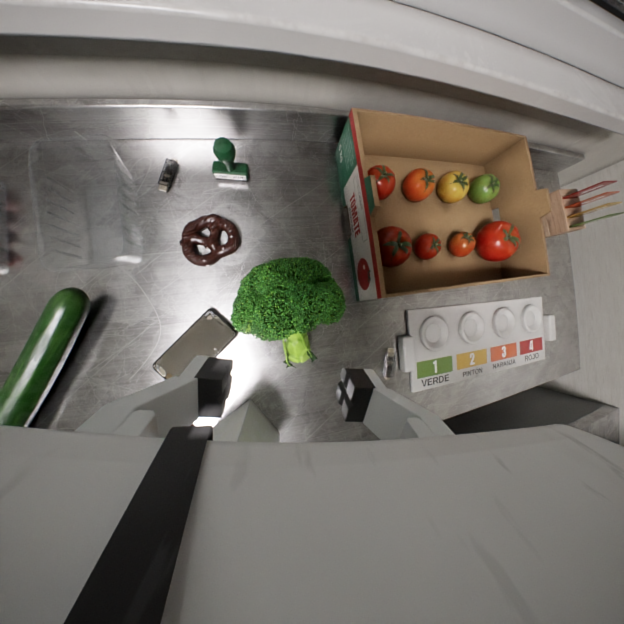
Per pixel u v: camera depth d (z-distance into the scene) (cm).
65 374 27.4
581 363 64.0
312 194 36.4
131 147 30.1
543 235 36.4
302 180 36.1
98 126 26.8
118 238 29.5
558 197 45.3
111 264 29.2
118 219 29.6
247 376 33.2
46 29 15.1
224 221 31.5
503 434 5.0
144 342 30.0
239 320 23.2
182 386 5.9
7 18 13.9
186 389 6.1
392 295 28.6
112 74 22.1
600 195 39.1
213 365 7.3
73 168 28.2
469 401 42.7
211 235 31.4
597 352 59.8
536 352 46.8
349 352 37.0
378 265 28.3
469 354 41.9
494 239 37.7
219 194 33.0
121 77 22.6
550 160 46.6
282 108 29.6
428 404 40.4
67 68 20.5
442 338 40.1
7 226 26.1
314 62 24.3
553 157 45.4
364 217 29.9
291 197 35.6
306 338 30.9
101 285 28.8
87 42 18.7
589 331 61.5
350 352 37.1
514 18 22.2
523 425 56.9
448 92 29.7
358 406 7.9
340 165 35.8
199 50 21.4
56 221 27.6
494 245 37.9
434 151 38.9
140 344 29.9
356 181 30.6
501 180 41.9
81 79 21.9
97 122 26.2
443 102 31.6
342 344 36.8
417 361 39.1
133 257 30.0
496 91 26.3
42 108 22.8
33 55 18.7
